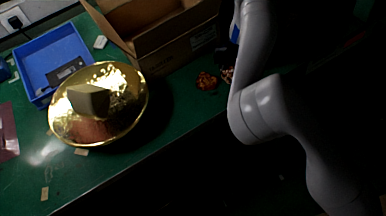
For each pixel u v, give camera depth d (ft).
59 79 3.466
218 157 4.848
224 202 5.252
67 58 3.847
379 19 3.564
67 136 2.811
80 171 3.007
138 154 3.015
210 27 3.332
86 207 4.888
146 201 4.800
